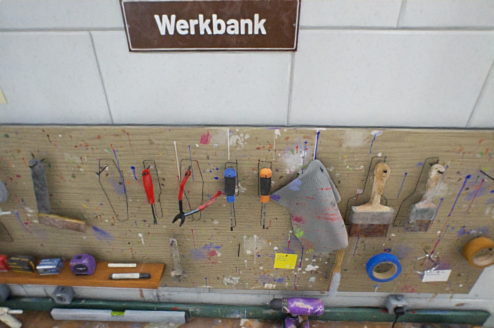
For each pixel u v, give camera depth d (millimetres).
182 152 834
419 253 1013
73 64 747
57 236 1032
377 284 1107
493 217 918
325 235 876
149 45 713
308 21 677
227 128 792
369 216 853
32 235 1034
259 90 767
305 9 664
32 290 1265
